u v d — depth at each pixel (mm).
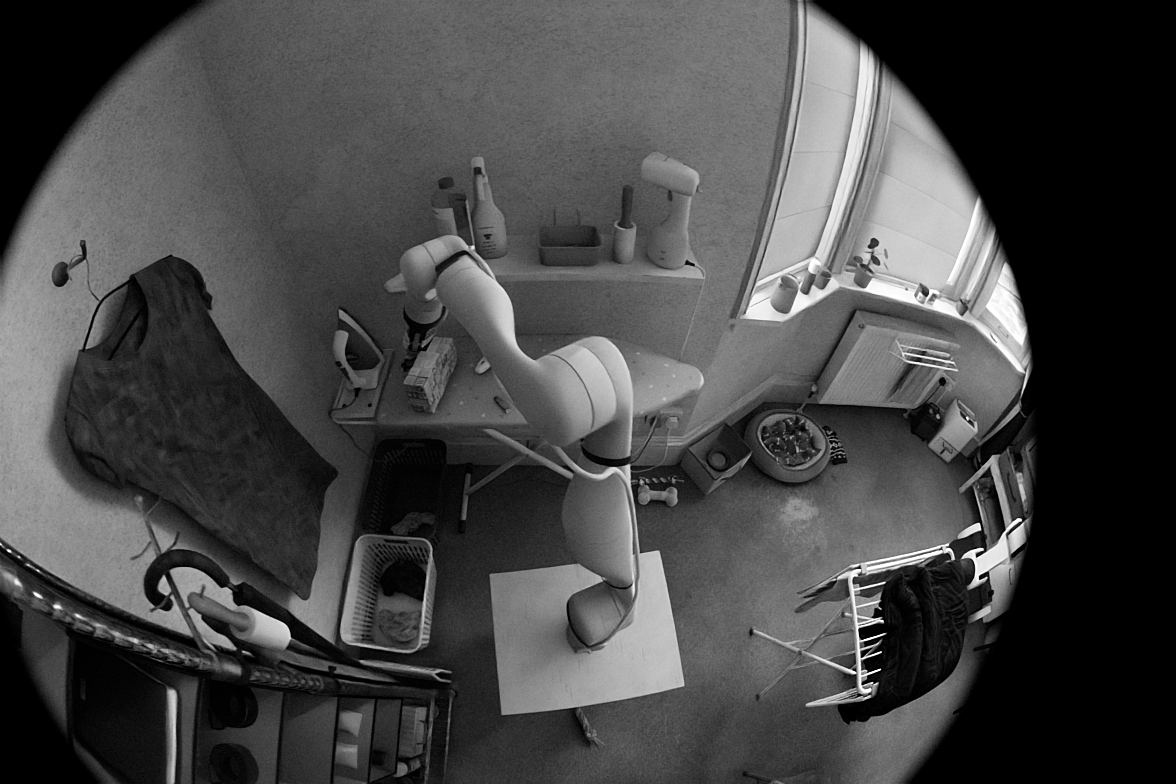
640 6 529
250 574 1047
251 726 484
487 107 793
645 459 1987
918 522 1610
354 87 733
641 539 1838
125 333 558
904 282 1322
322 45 622
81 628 197
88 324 512
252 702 495
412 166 931
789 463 1860
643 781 1259
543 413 416
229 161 828
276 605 658
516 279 1009
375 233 1106
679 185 783
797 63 528
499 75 721
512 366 440
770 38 501
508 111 800
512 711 839
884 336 1465
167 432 681
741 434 2067
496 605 982
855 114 782
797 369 1942
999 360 1188
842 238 1246
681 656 1533
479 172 804
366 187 979
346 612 1542
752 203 908
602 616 642
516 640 932
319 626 1400
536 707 840
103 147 406
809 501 1813
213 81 631
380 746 933
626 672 861
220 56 572
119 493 614
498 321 477
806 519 1766
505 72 714
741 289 1158
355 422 1277
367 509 1799
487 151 894
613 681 854
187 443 737
